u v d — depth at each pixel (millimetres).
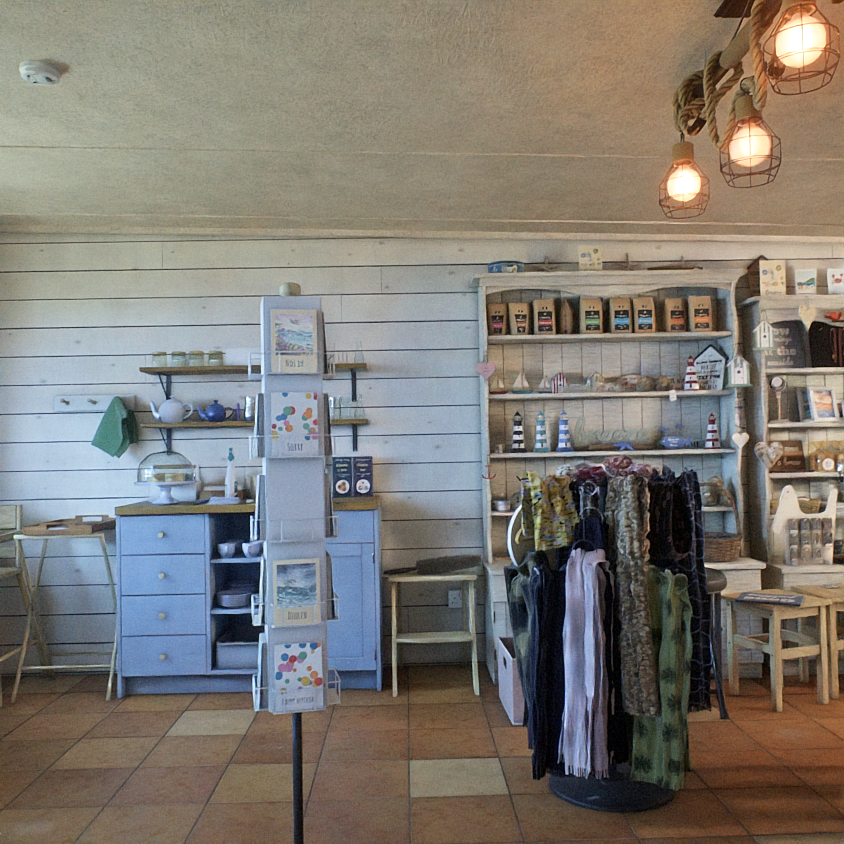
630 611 2571
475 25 2283
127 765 3096
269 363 2120
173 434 4433
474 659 3952
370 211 4102
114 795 2831
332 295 4472
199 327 4454
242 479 4433
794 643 4065
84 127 3046
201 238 4469
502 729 3403
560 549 2800
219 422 4216
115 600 4089
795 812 2593
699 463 4462
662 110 2845
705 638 2834
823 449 4316
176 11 2224
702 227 4340
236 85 2678
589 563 2568
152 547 3962
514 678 3455
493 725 3453
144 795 2823
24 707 3832
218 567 4156
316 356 2134
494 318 4318
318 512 2135
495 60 2488
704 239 4489
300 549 2121
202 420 4439
